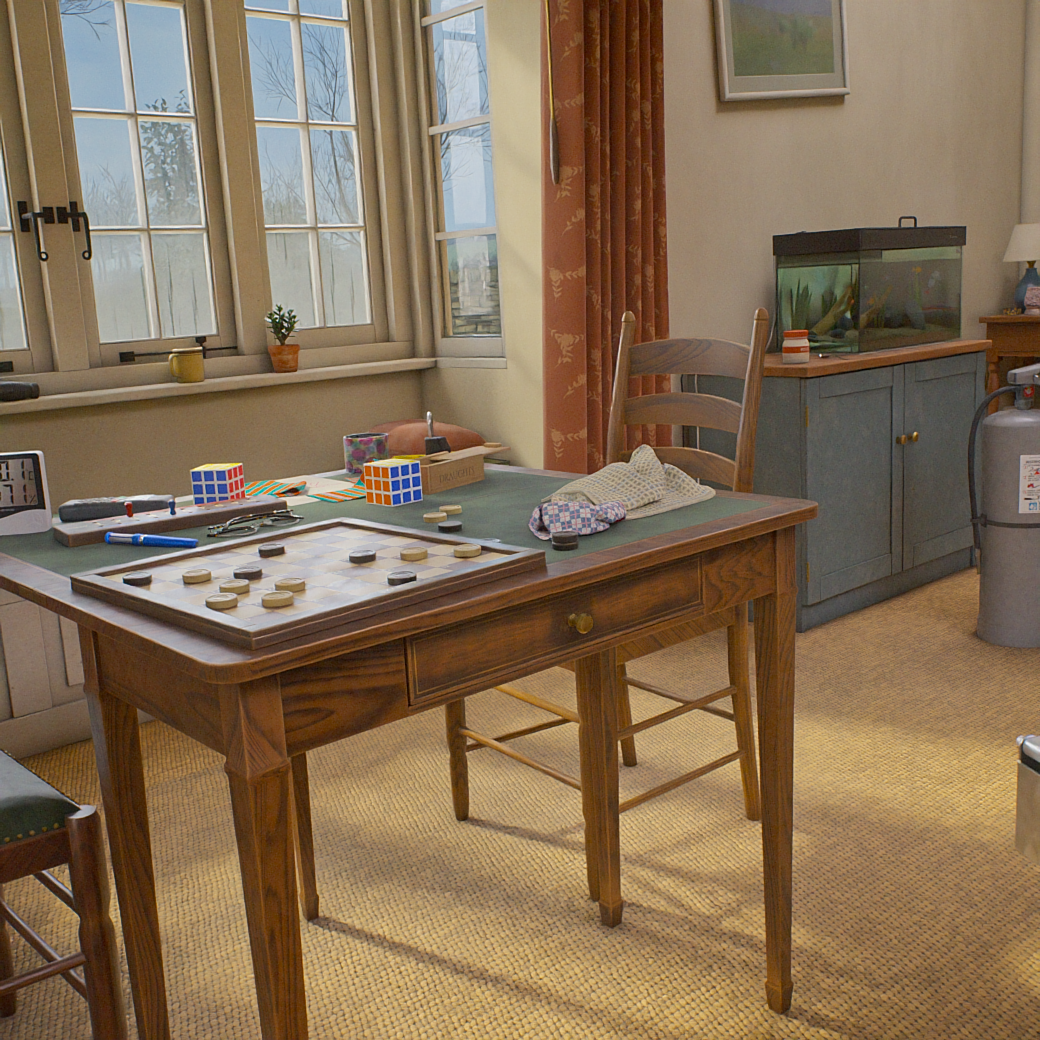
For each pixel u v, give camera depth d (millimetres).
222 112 3406
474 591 1160
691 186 3473
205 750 2732
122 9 3235
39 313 3173
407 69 3747
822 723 2683
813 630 3379
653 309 3199
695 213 3498
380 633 1065
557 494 1510
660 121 3127
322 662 1066
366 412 3824
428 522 1518
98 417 3244
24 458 1586
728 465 2142
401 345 3910
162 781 2567
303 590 1158
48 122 3090
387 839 2234
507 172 3458
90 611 1169
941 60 4285
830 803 2279
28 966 1868
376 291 3875
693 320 3545
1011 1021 1596
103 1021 1390
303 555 1316
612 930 1876
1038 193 4734
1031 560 3079
